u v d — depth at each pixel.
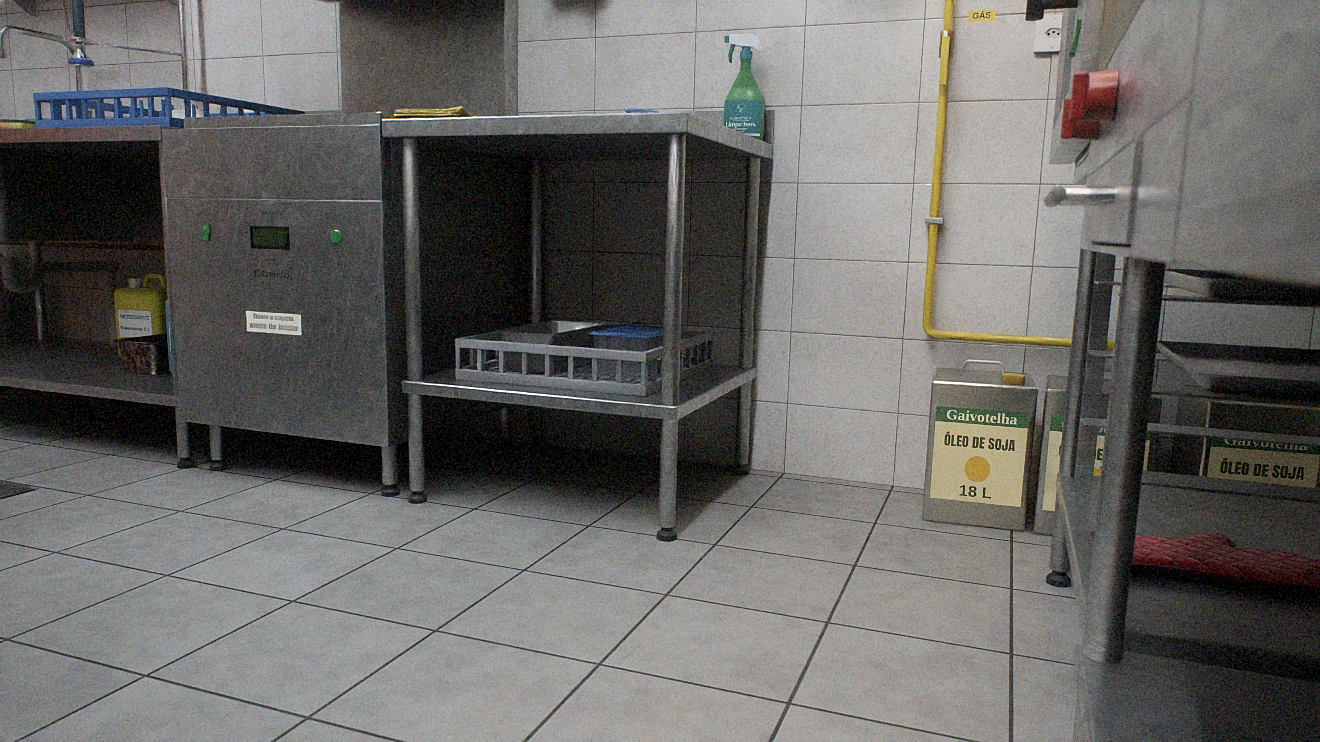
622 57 2.569
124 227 3.054
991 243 2.297
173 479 2.374
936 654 1.485
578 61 2.617
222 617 1.560
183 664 1.393
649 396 2.049
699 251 2.572
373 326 2.149
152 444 2.734
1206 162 0.360
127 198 3.058
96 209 2.955
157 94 2.360
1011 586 1.781
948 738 1.238
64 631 1.494
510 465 2.591
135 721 1.232
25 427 2.913
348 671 1.383
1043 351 2.290
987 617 1.634
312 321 2.210
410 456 2.205
